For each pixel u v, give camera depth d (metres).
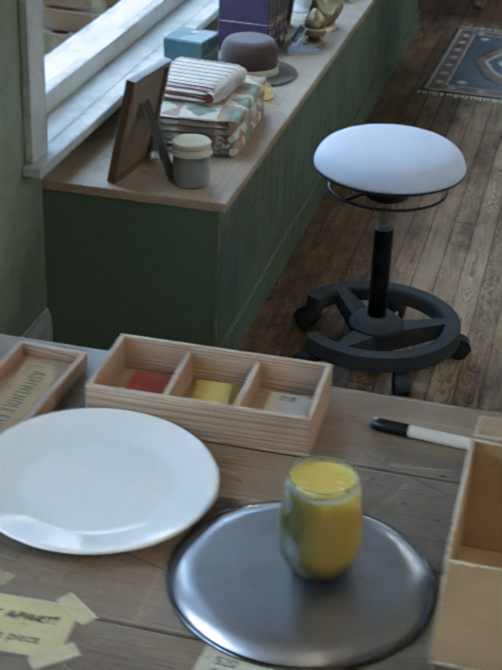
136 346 1.646
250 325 3.734
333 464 1.298
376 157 3.259
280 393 1.616
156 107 3.380
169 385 1.560
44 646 1.227
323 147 3.357
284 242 4.028
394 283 3.770
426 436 1.541
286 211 4.030
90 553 1.315
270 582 1.296
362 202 4.549
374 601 1.276
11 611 1.268
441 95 5.569
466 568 1.135
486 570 1.133
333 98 4.521
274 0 4.224
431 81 5.720
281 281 4.000
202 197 3.248
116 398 1.537
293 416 1.495
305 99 3.971
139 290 3.389
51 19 5.137
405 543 1.366
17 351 1.667
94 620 1.262
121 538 1.346
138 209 3.287
